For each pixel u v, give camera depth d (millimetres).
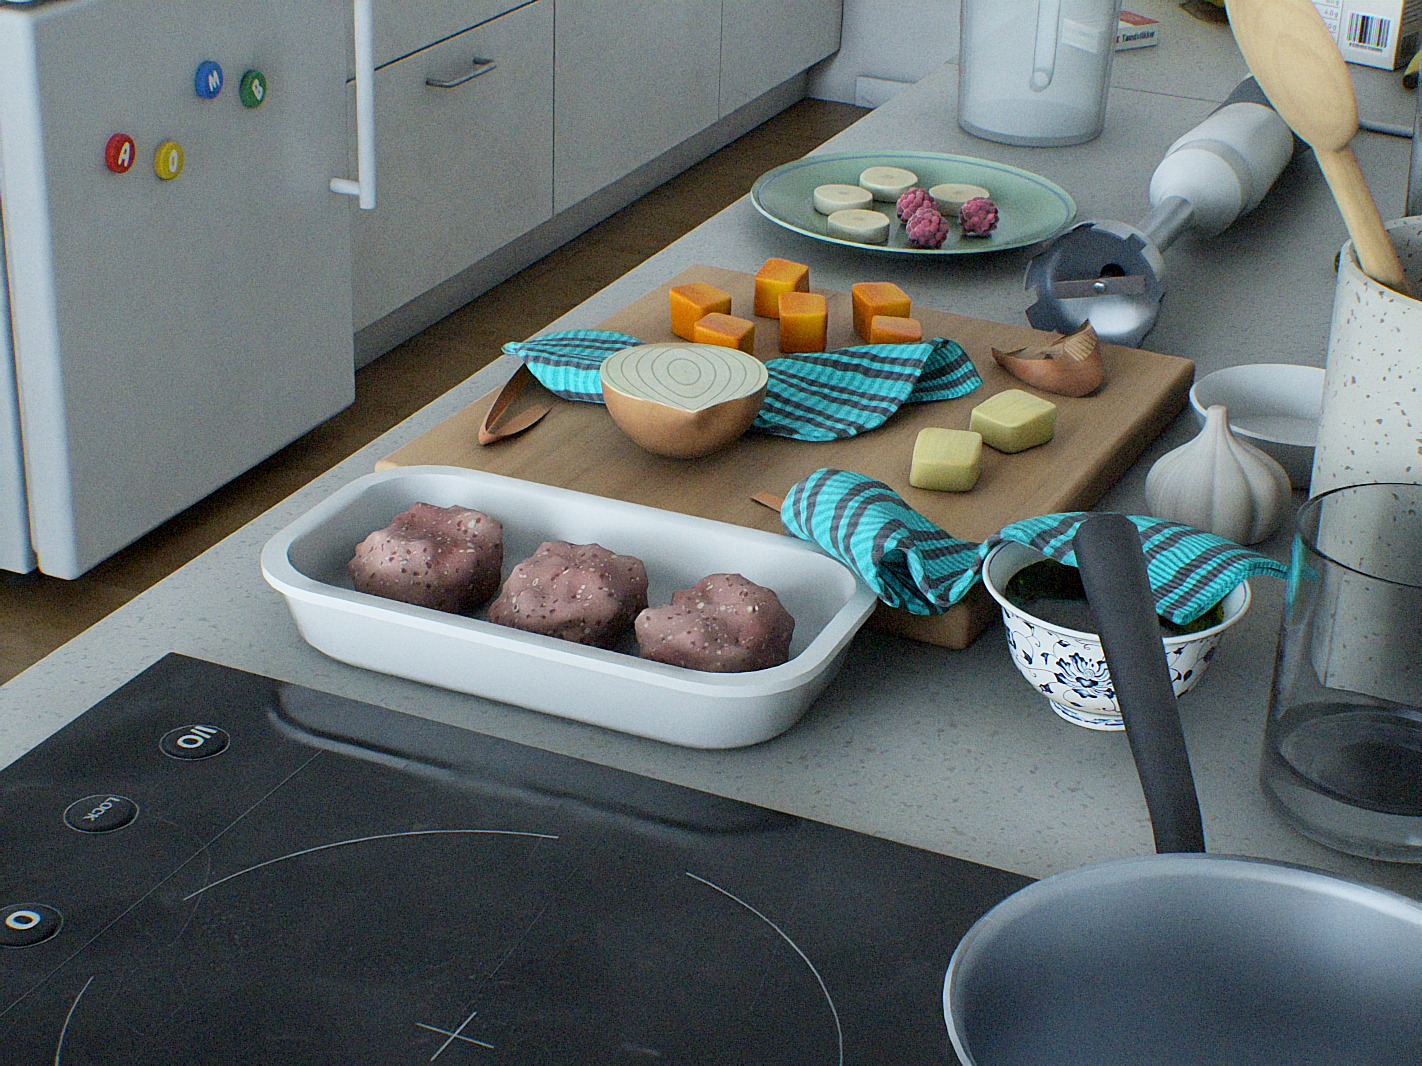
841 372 1080
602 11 3882
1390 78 1664
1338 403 866
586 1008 714
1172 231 1257
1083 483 1016
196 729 843
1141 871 651
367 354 3577
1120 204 1403
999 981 634
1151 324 1189
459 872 774
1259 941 659
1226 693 901
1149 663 734
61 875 765
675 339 1139
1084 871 646
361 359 3565
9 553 2875
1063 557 882
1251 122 1368
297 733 846
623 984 725
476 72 3488
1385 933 642
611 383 998
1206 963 664
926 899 769
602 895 765
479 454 1017
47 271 2702
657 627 865
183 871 769
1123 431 1062
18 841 781
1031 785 839
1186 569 874
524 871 775
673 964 734
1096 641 830
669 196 4318
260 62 2980
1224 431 1004
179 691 869
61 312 2733
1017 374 1104
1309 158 1495
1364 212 824
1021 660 865
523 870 776
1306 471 1053
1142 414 1080
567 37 3794
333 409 3294
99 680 882
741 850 790
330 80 3126
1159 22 1714
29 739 844
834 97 4880
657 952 739
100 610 2887
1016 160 1471
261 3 2957
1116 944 658
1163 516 1004
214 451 3060
